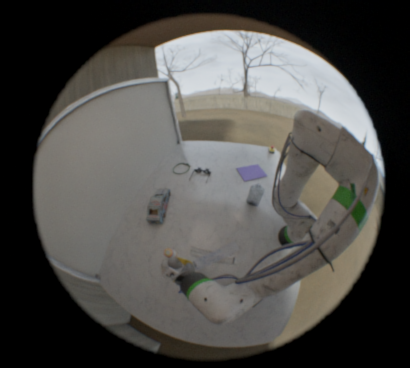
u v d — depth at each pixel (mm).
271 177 853
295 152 206
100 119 368
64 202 211
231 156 1093
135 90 523
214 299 153
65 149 181
